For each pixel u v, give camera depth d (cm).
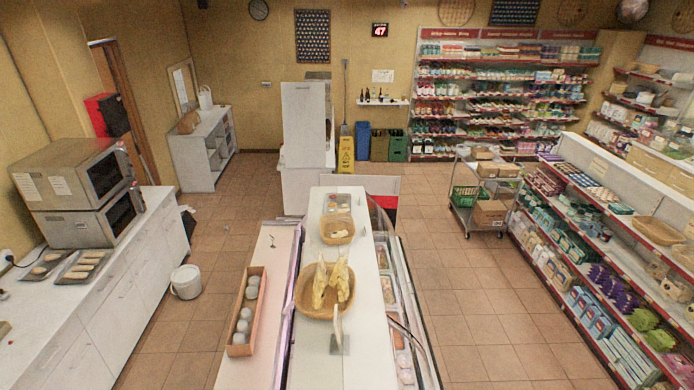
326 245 215.1
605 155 314.0
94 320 225.1
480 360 276.2
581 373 268.1
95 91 274.8
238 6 501.7
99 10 323.3
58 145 245.3
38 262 238.0
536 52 523.0
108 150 243.7
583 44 543.1
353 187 280.0
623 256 274.3
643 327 243.4
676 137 417.2
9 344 183.2
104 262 239.2
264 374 179.6
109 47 348.1
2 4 218.4
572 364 274.6
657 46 483.3
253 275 239.4
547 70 562.1
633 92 502.2
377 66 553.4
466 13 517.6
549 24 530.7
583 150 337.4
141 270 280.8
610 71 525.5
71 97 249.6
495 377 264.2
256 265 250.9
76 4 294.2
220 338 289.8
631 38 501.7
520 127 590.2
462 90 553.8
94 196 229.1
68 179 219.9
